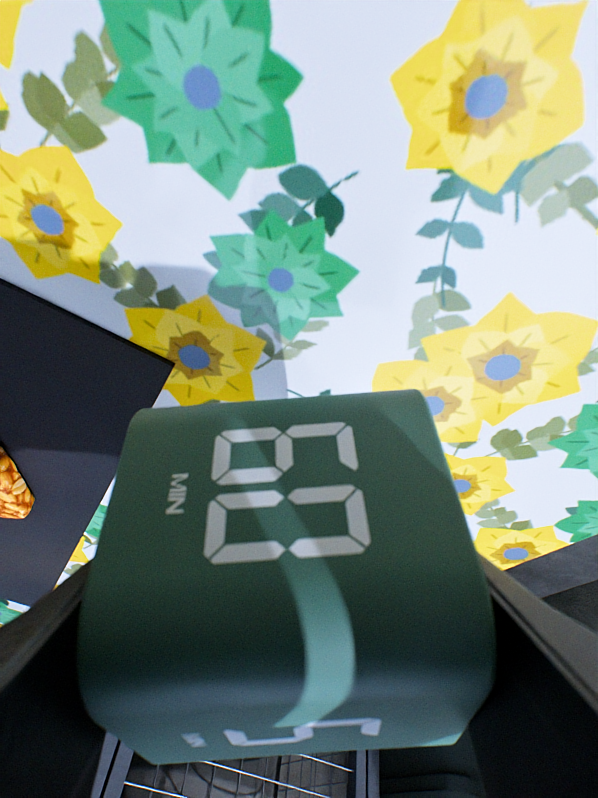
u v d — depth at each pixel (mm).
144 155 136
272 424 96
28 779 63
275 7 111
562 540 236
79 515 264
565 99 117
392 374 178
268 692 72
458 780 1131
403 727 86
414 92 119
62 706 71
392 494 83
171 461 91
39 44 121
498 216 137
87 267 162
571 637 66
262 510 83
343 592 73
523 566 1574
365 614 71
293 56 117
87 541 288
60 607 73
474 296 154
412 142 126
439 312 159
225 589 74
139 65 122
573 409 180
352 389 186
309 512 82
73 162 139
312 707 75
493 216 137
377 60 116
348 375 181
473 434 195
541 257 143
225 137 130
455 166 129
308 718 80
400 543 77
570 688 58
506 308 155
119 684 71
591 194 130
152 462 91
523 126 121
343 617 71
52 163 140
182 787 779
